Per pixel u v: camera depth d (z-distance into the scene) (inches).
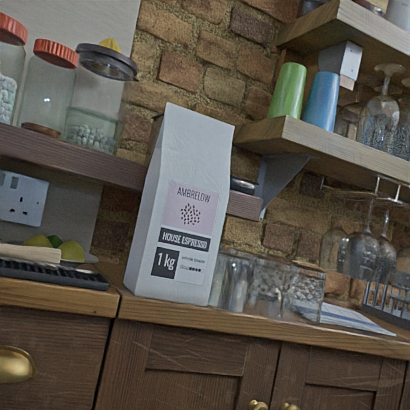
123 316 27.41
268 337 31.97
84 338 27.34
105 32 37.98
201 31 41.56
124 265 39.53
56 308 25.74
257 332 31.54
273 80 45.46
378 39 38.51
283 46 43.96
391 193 49.39
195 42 41.58
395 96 50.04
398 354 37.30
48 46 30.27
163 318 28.51
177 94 41.16
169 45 40.55
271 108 37.86
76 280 26.29
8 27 27.87
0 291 24.48
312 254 48.97
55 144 28.43
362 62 43.40
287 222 47.17
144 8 39.32
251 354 32.42
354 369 36.57
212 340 31.03
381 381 37.85
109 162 29.93
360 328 37.40
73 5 36.81
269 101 45.15
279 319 32.57
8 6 34.94
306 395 35.15
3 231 35.89
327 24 37.79
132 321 28.51
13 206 34.33
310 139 36.42
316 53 43.26
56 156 28.51
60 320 26.67
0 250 26.32
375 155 39.38
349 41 39.43
